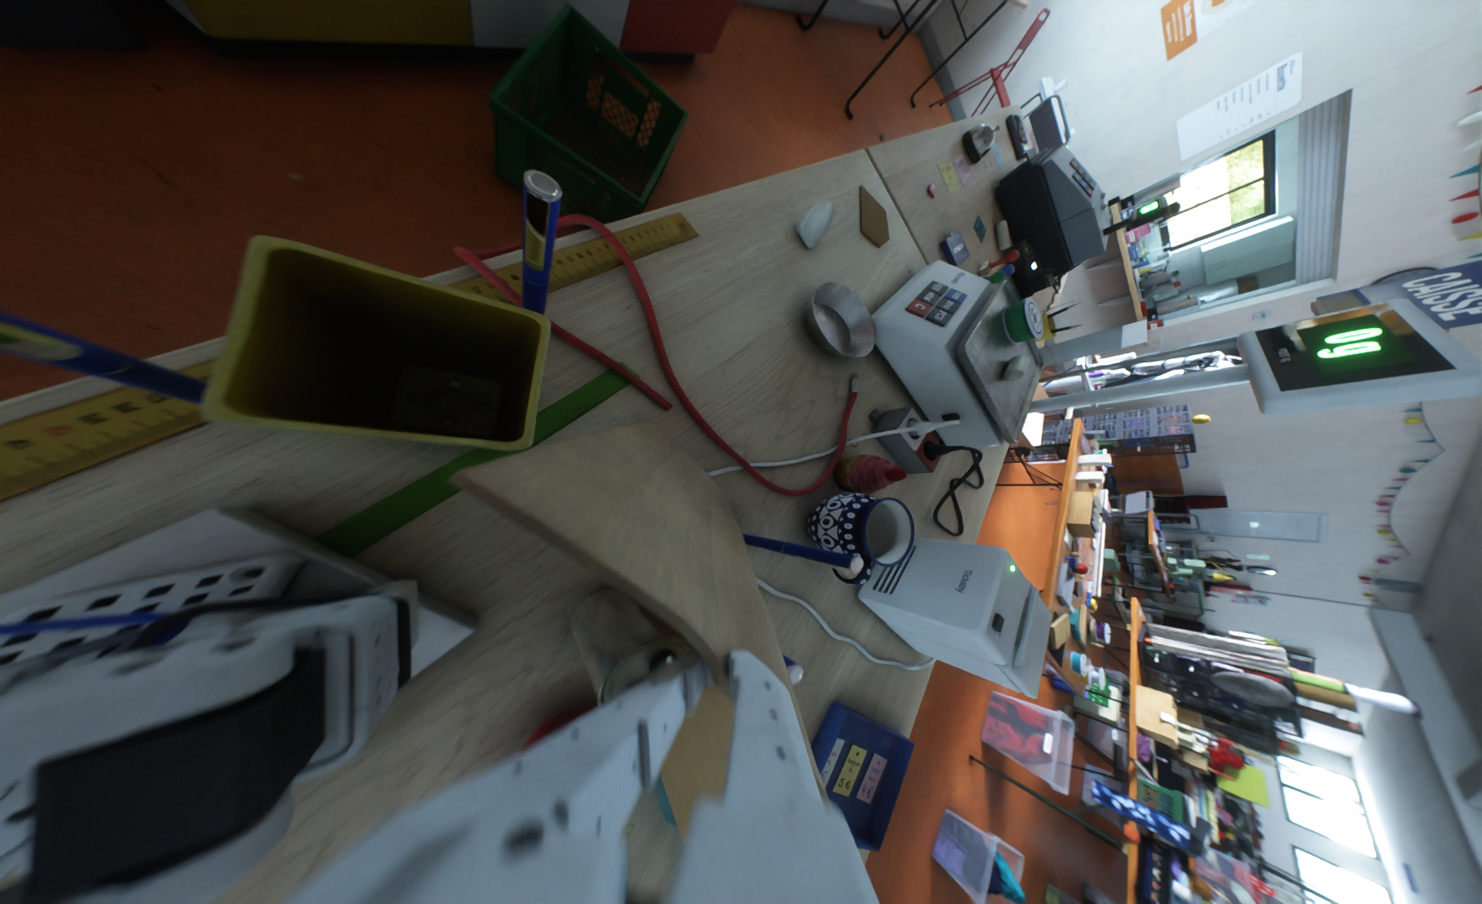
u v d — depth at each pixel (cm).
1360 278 304.5
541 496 7.7
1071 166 87.8
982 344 45.2
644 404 26.9
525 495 7.3
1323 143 271.9
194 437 14.7
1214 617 781.6
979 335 44.8
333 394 14.8
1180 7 244.8
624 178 124.1
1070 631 139.9
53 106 60.5
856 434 43.2
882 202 53.3
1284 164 434.5
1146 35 259.2
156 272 65.0
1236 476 497.9
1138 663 227.2
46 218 59.1
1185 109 276.8
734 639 10.4
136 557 12.8
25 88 59.2
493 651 20.0
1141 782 186.0
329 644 8.9
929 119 303.8
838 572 31.9
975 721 241.9
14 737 5.1
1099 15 261.4
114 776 5.7
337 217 80.0
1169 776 465.2
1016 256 71.0
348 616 9.5
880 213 51.7
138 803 5.8
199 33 69.4
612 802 5.5
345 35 76.3
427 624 17.3
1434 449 374.1
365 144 84.1
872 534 37.6
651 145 125.6
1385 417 371.5
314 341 13.3
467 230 94.6
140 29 66.7
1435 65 222.3
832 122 209.8
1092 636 143.9
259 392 11.3
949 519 56.0
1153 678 223.4
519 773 5.2
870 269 49.2
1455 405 340.3
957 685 231.8
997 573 32.4
